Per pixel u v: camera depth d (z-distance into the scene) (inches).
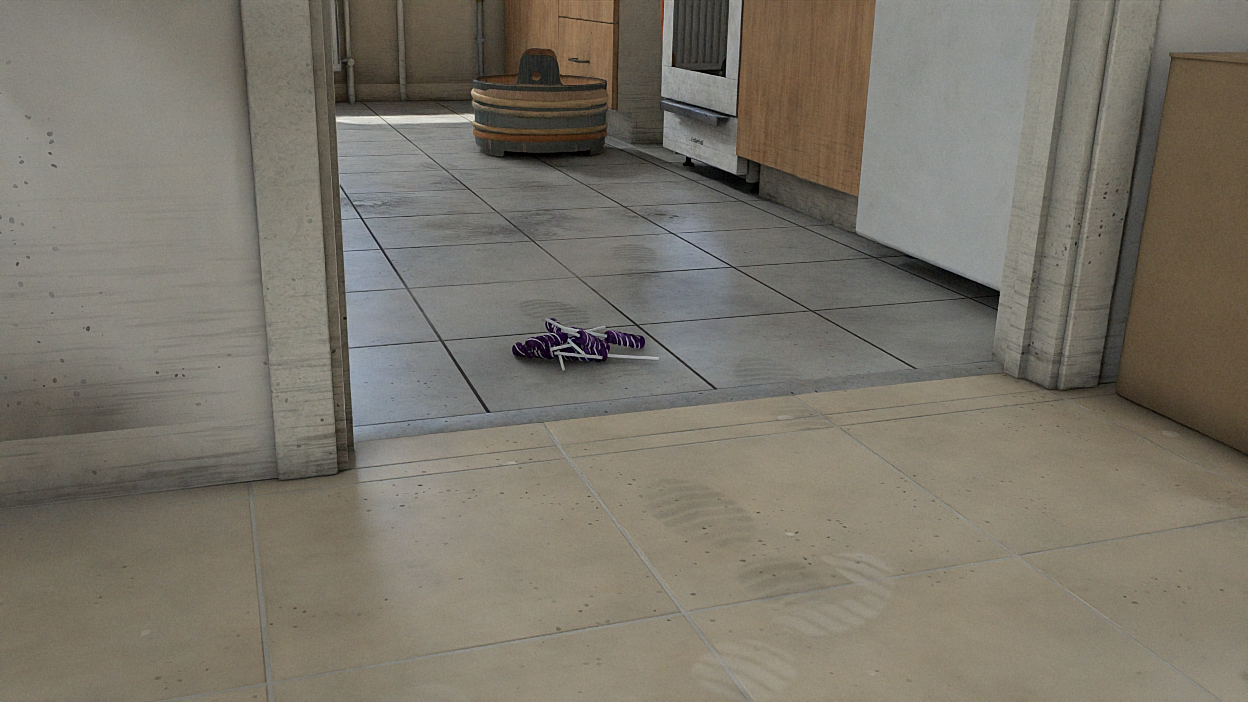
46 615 36.19
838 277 80.08
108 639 34.97
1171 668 34.71
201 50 40.61
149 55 40.11
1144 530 43.48
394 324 67.10
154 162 41.23
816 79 92.47
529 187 111.87
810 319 69.91
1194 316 52.66
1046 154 56.46
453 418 52.57
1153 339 55.12
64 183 40.46
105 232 41.40
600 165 126.05
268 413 45.44
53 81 39.37
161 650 34.46
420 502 44.50
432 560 40.11
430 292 74.04
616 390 57.09
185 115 41.09
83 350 42.40
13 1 38.25
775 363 61.67
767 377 59.46
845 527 43.21
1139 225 57.21
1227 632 36.66
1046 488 46.95
